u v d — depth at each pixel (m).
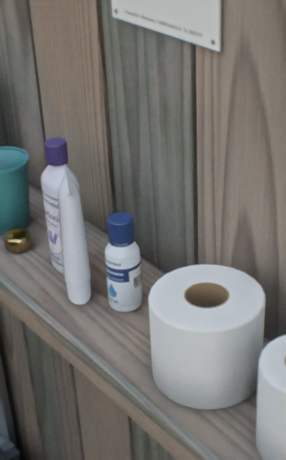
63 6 0.938
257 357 0.753
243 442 0.719
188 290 0.763
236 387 0.747
